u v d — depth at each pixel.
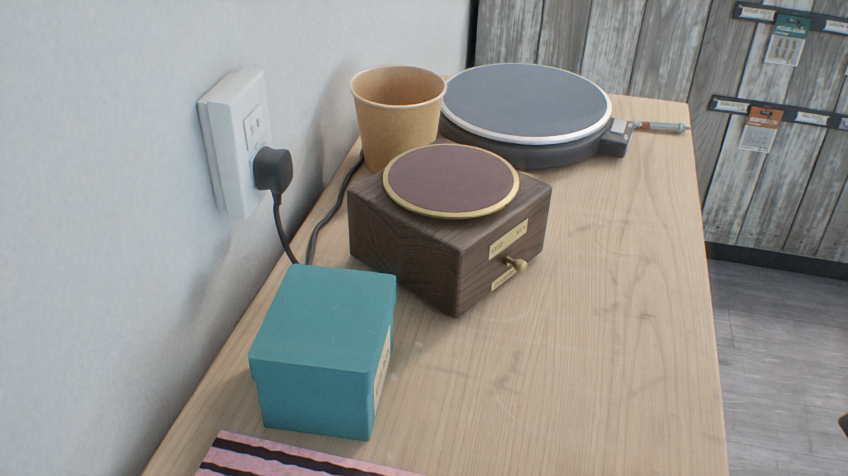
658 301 0.722
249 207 0.645
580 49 1.825
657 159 0.945
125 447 0.566
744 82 1.772
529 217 0.709
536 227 0.732
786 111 1.782
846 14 1.610
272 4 0.699
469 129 0.903
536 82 1.006
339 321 0.569
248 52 0.666
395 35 1.172
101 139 0.475
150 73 0.518
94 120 0.465
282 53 0.742
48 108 0.420
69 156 0.446
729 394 1.745
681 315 0.706
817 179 1.874
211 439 0.580
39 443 0.458
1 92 0.380
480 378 0.636
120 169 0.502
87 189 0.470
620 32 1.775
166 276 0.587
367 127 0.857
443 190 0.687
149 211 0.547
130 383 0.559
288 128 0.789
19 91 0.393
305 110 0.831
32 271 0.429
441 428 0.593
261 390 0.562
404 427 0.593
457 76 1.018
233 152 0.604
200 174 0.614
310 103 0.843
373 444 0.579
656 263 0.771
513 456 0.572
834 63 1.685
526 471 0.561
